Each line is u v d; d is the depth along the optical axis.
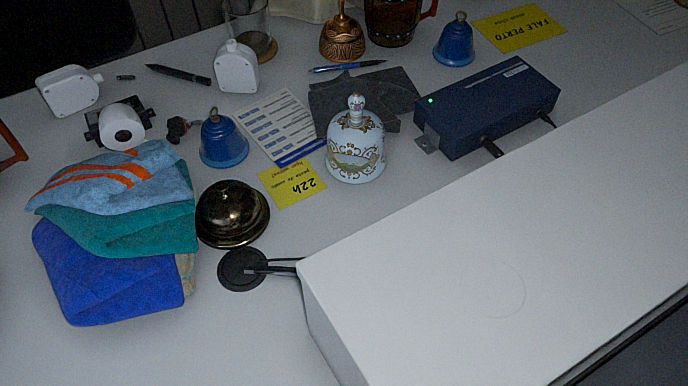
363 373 0.415
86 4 1.101
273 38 0.938
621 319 0.440
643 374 0.474
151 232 0.621
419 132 0.801
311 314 0.530
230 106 0.839
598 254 0.479
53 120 0.822
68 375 0.578
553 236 0.491
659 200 0.516
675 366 0.478
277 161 0.763
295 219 0.704
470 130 0.734
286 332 0.606
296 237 0.686
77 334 0.607
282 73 0.888
